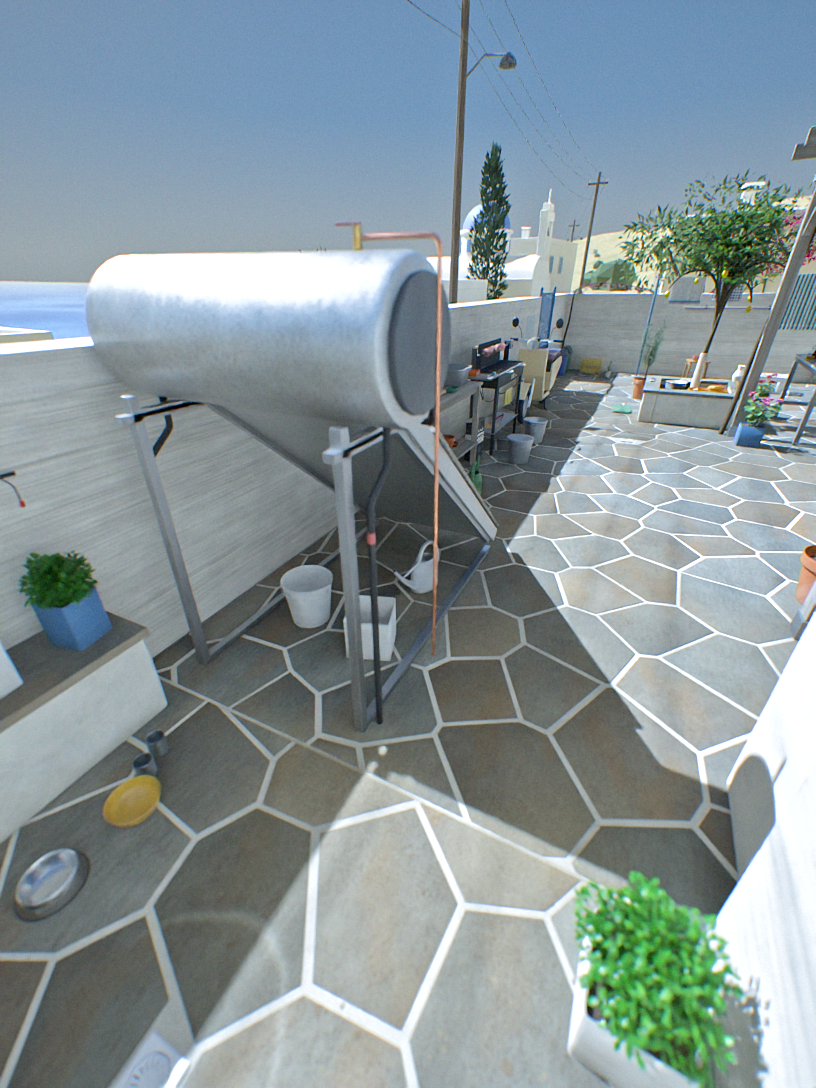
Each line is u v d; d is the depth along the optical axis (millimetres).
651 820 1680
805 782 1021
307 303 1281
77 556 1773
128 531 2122
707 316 8946
